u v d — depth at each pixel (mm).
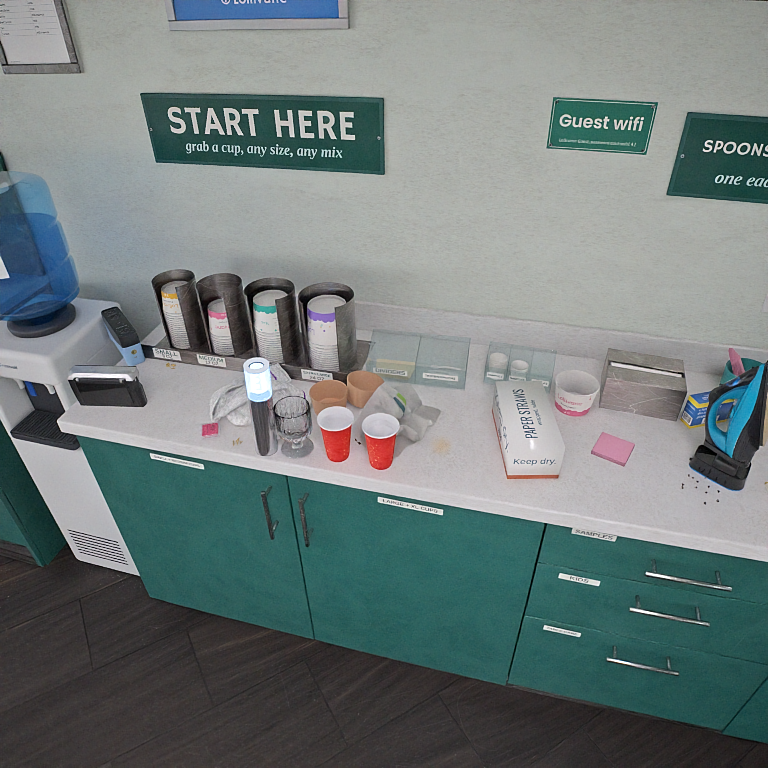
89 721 1692
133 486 1547
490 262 1524
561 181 1357
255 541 1548
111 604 2011
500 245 1490
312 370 1502
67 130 1611
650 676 1457
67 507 1923
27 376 1560
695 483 1213
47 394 1760
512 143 1335
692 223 1334
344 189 1509
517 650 1537
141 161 1611
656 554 1193
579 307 1534
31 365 1527
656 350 1525
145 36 1401
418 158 1412
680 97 1192
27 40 1470
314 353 1537
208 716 1705
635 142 1260
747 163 1219
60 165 1687
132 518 1646
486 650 1576
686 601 1255
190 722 1691
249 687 1775
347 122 1391
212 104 1449
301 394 1452
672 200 1316
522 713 1696
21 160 1711
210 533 1583
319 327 1484
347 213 1547
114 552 2021
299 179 1524
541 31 1188
